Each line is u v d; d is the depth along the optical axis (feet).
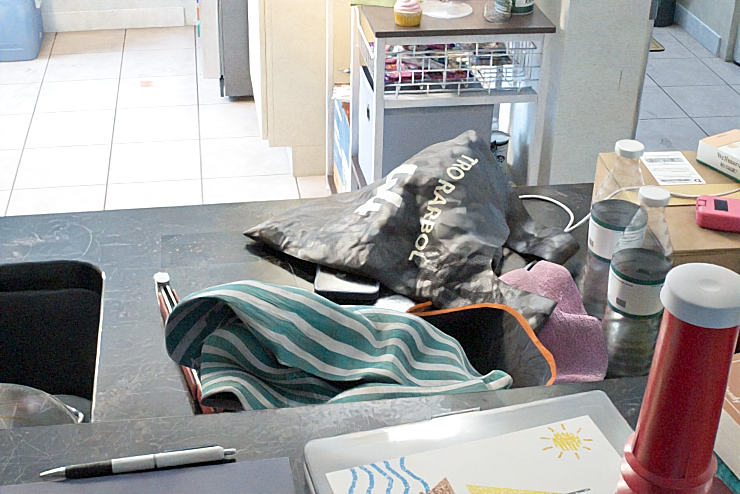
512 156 9.311
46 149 11.982
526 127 8.847
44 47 14.762
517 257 4.416
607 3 7.644
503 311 3.693
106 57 14.456
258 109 11.624
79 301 4.394
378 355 3.308
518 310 3.765
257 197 11.115
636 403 2.810
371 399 3.101
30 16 14.043
